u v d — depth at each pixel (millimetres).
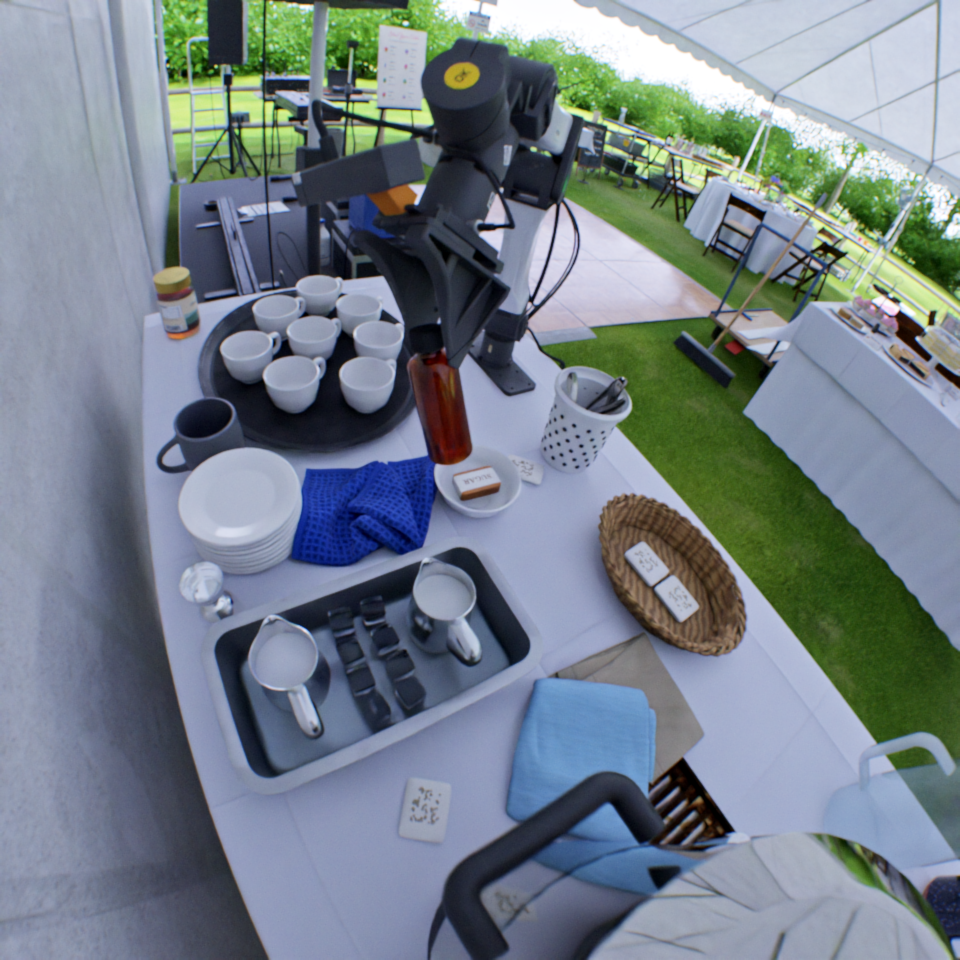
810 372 2026
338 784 378
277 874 309
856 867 114
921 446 1615
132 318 1161
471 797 397
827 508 2073
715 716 499
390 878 331
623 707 457
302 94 2626
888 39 3053
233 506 477
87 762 328
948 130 3580
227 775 354
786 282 5004
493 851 155
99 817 300
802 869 114
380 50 3642
